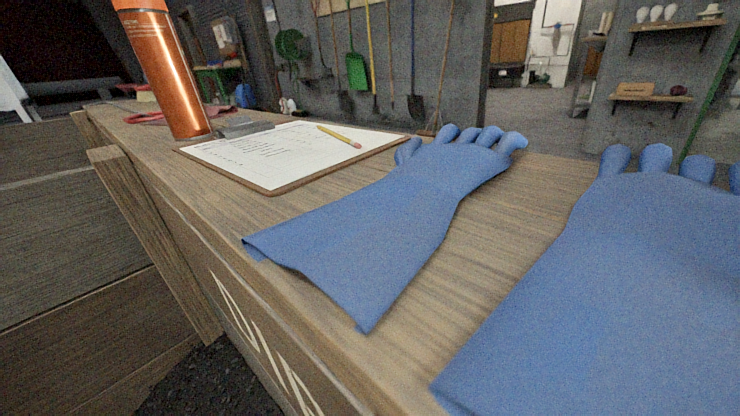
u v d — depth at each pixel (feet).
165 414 2.029
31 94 33.486
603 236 0.498
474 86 9.221
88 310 1.849
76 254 1.740
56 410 1.861
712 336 0.326
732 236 0.449
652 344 0.315
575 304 0.369
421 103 10.455
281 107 17.274
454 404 0.308
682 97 5.726
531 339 0.325
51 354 1.770
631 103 6.813
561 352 0.304
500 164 0.828
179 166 1.173
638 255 0.440
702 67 5.849
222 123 2.021
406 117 11.653
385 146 1.197
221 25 18.108
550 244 0.557
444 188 0.734
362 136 1.365
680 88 5.911
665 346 0.313
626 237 0.475
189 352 2.433
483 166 0.807
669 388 0.269
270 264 0.560
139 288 2.032
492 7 8.325
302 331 0.501
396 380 0.344
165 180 1.034
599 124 7.401
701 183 0.617
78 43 45.511
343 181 0.913
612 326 0.339
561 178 0.828
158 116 2.358
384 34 10.739
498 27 20.744
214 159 1.177
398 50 10.609
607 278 0.409
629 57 6.516
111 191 1.664
